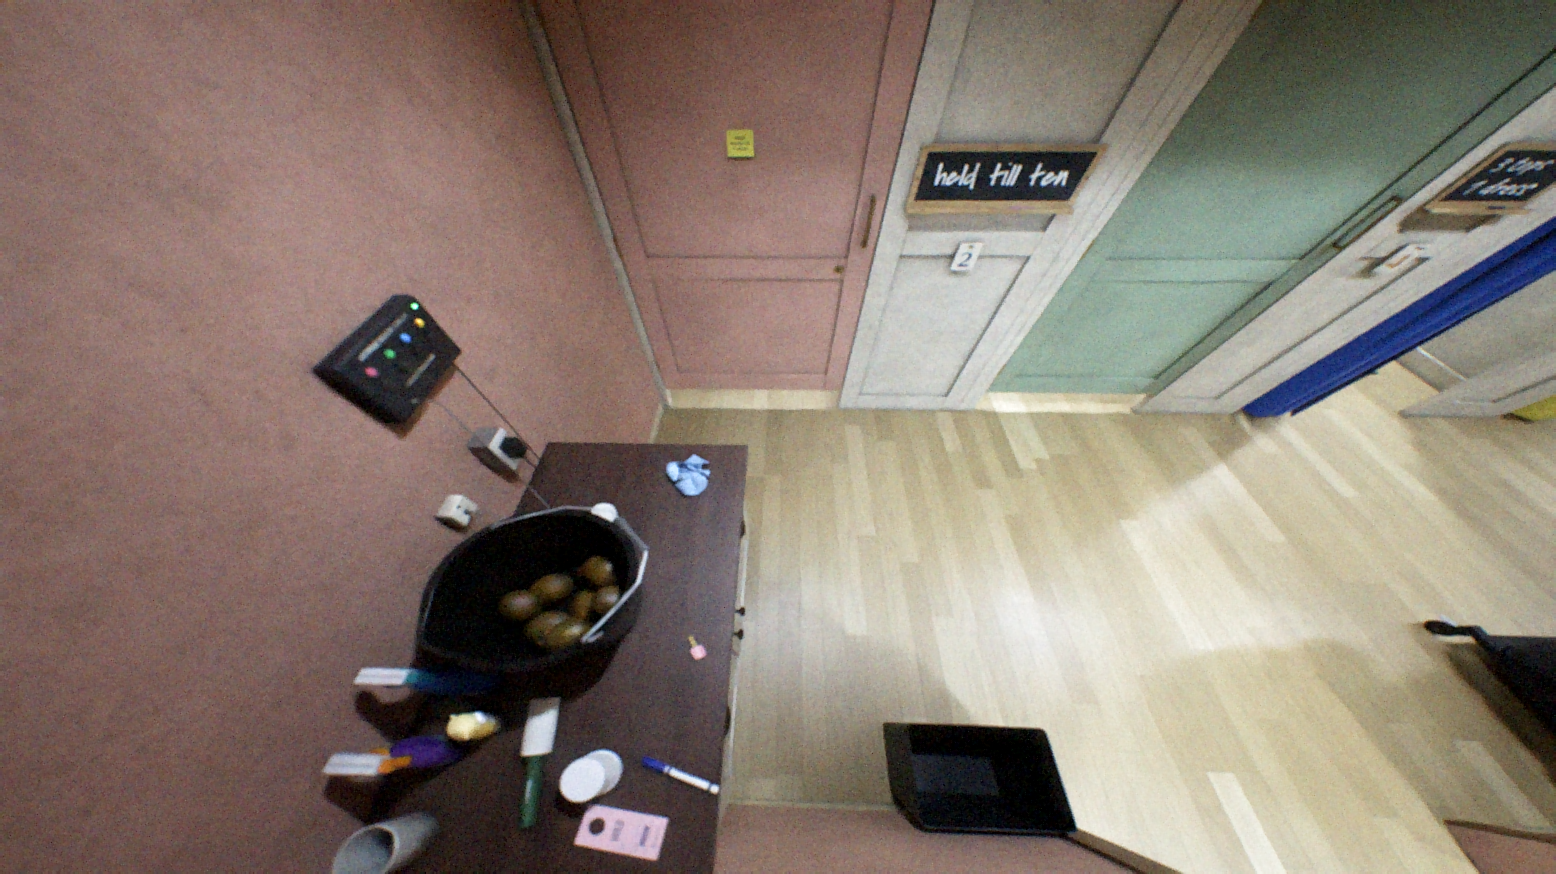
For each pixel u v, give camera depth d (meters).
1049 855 0.964
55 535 0.406
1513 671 1.515
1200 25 1.075
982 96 1.224
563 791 0.686
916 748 1.480
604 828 0.717
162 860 0.484
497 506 1.053
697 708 0.828
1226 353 2.063
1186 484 2.179
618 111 1.278
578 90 1.228
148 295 0.461
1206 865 1.291
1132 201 1.458
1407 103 1.213
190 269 0.493
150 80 0.458
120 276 0.441
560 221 1.314
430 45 0.817
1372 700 1.563
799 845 0.980
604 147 1.356
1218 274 1.695
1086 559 1.924
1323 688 1.589
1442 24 1.072
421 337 0.771
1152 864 0.895
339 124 0.654
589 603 0.877
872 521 2.059
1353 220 1.495
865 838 1.043
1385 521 2.033
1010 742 1.359
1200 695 1.578
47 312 0.398
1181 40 1.100
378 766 0.604
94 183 0.423
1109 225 1.533
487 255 0.992
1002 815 1.189
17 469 0.384
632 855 0.696
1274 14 1.058
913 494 2.156
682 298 1.878
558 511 0.821
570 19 1.099
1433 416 2.456
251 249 0.550
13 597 0.384
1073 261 1.656
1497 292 1.679
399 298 0.742
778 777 1.436
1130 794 1.399
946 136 1.313
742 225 1.579
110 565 0.440
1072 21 1.085
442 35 0.844
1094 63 1.155
